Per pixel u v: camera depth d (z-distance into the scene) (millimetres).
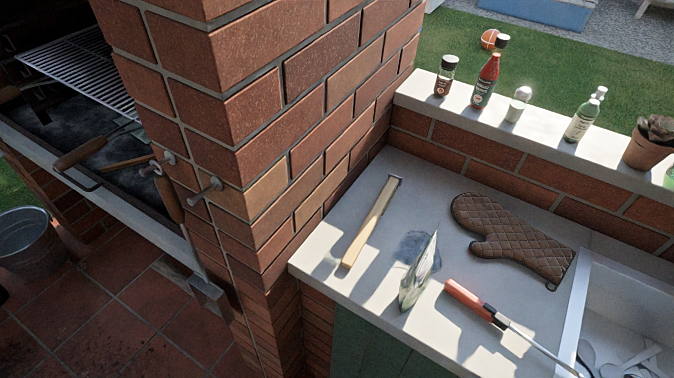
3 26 1008
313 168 764
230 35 419
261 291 837
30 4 1275
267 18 459
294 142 659
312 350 1313
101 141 794
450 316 776
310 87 627
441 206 980
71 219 1762
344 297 801
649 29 3941
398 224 935
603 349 909
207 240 824
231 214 662
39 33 1332
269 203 674
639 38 3784
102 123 1327
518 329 762
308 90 626
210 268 934
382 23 758
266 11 453
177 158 633
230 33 418
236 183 570
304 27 533
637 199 840
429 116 991
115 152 1227
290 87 568
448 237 913
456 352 726
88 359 1538
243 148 531
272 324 962
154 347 1579
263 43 472
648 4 4002
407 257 869
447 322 767
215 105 467
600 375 868
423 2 916
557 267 833
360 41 709
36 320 1640
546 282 821
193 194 692
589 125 837
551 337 753
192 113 510
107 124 1324
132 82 548
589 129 915
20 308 1676
